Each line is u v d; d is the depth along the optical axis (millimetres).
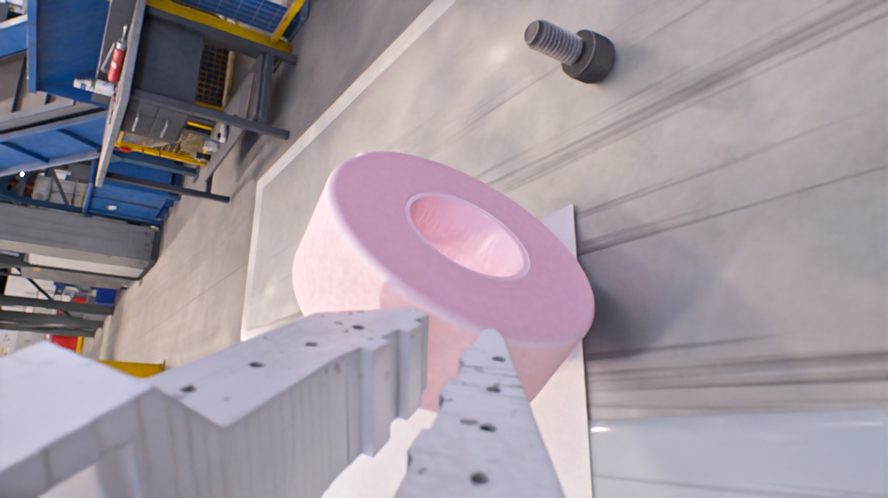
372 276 117
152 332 7086
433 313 115
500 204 166
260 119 3571
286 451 79
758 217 122
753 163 124
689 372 129
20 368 59
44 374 58
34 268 9079
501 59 209
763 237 120
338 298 124
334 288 124
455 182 164
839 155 111
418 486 61
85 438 51
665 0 151
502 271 154
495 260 157
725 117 132
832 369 106
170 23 3442
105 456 53
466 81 226
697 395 127
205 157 4599
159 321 6772
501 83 207
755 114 126
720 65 135
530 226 163
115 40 3740
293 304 349
